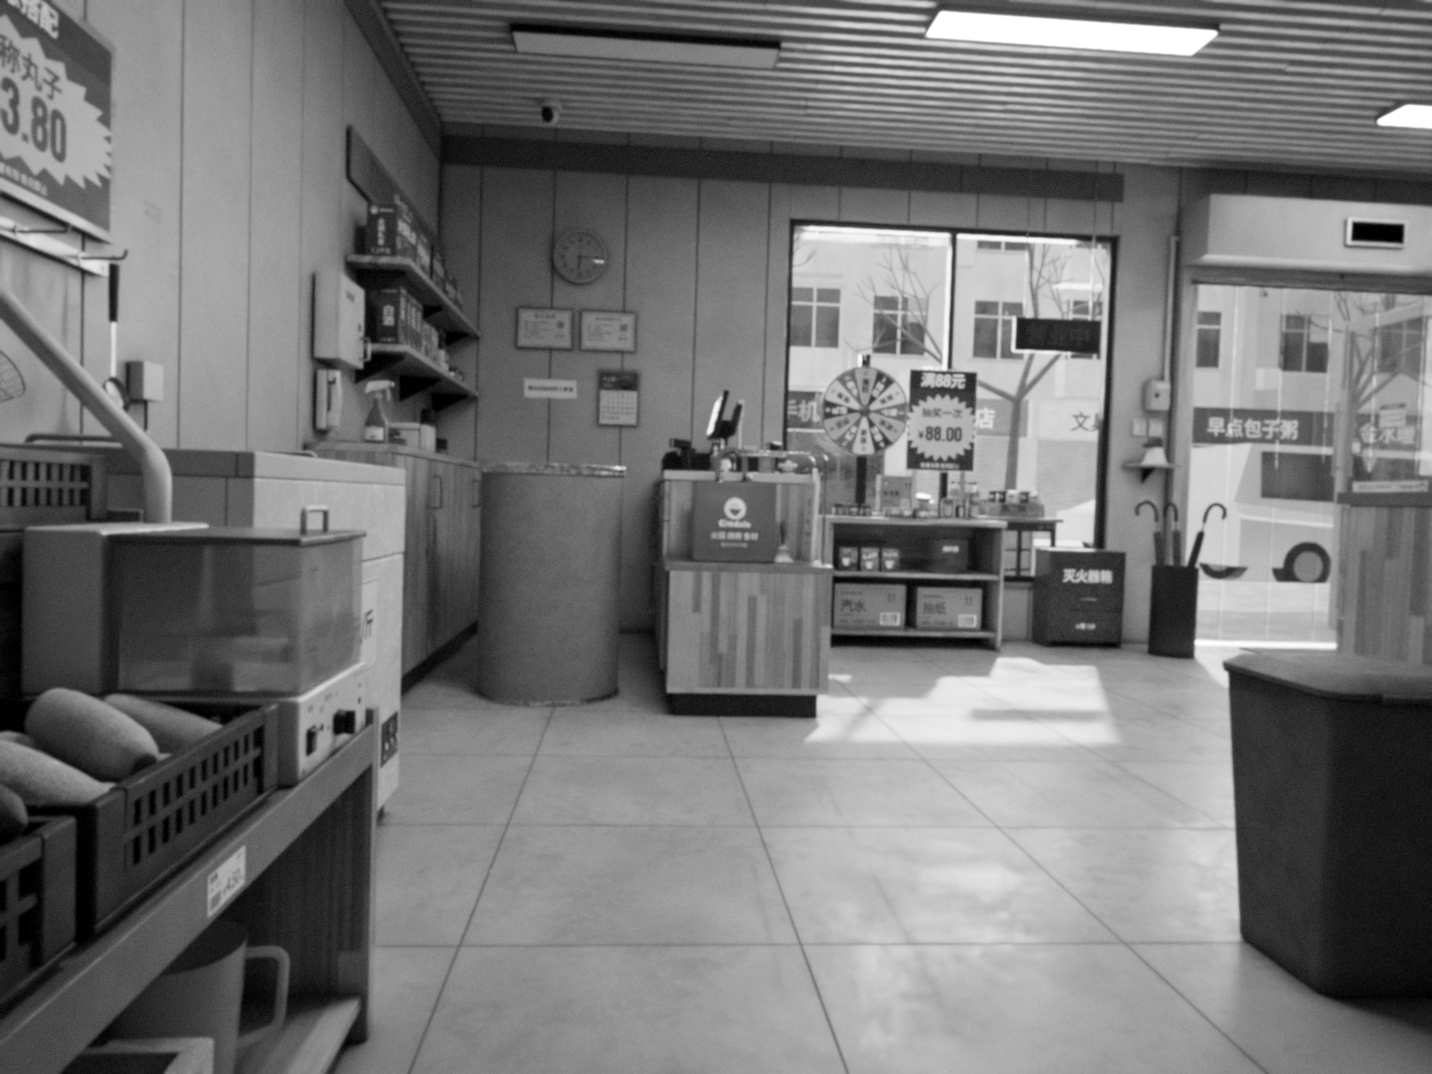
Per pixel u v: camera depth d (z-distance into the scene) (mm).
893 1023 1414
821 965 1585
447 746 2879
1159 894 1925
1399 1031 1436
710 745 2987
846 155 5407
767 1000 1469
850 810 2394
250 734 941
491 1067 1275
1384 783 1496
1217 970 1611
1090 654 5145
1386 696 1466
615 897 1830
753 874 1963
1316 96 4573
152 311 2215
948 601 5174
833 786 2593
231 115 2604
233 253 2642
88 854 668
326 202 3398
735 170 5354
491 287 5286
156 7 2194
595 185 5308
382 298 3761
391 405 4365
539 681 3460
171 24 2265
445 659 4376
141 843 738
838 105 4825
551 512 3443
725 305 5386
